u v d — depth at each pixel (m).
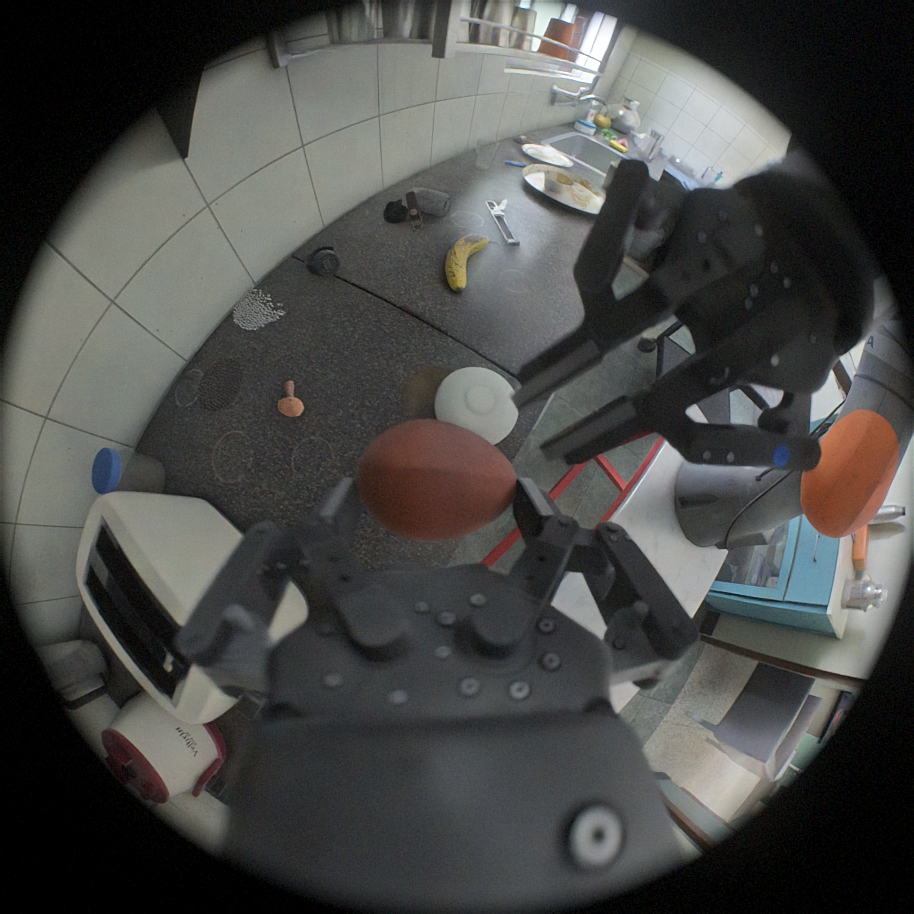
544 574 0.071
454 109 0.415
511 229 0.516
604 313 0.079
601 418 0.089
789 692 0.581
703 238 0.055
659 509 0.529
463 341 0.439
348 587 0.064
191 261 0.269
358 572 0.069
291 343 0.406
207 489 0.346
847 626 0.363
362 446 0.389
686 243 0.059
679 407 0.074
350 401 0.399
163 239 0.201
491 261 0.485
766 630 0.792
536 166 0.588
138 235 0.162
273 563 0.089
